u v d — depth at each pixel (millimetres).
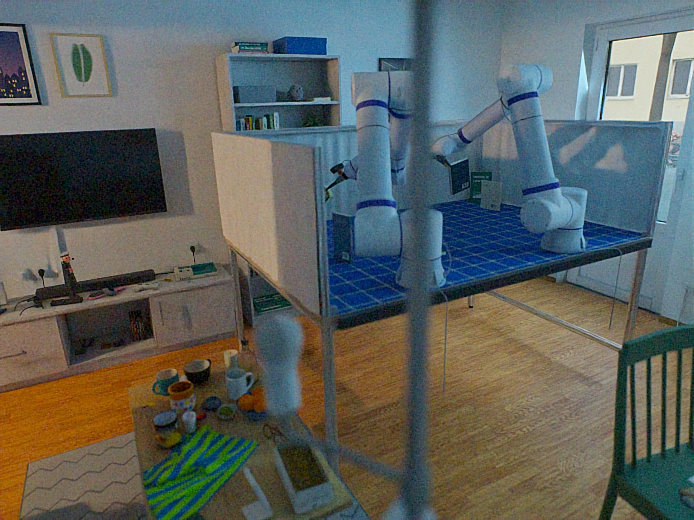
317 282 1594
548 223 2058
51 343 2844
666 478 1452
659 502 1368
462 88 4251
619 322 3469
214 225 3526
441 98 4173
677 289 3324
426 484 508
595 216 2735
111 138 3012
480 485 2037
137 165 3122
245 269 3448
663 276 3490
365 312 1663
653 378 2770
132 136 3065
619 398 1431
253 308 3502
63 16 2790
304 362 3054
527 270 2024
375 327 3503
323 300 1603
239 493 1450
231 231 2502
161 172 3203
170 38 3077
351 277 1994
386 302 1736
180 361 3110
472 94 4319
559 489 2004
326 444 584
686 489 1393
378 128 1864
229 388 1890
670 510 1340
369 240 1794
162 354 3206
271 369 578
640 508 1416
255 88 3149
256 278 3458
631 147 2494
